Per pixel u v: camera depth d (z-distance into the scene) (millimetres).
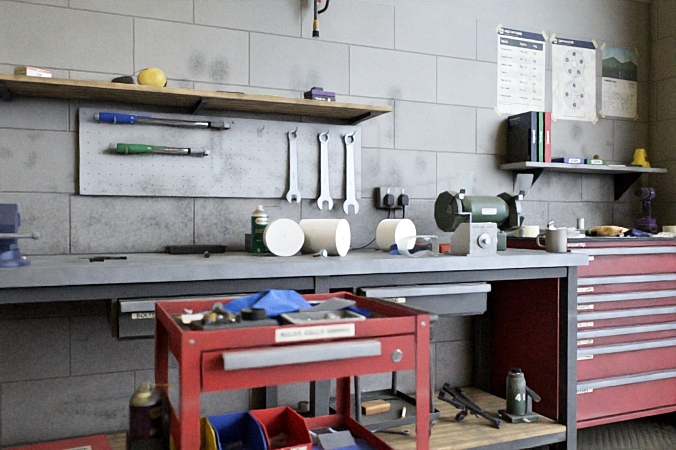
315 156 2530
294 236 2082
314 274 1852
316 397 1894
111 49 2226
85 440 1950
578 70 3124
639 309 2648
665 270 2737
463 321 2860
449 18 2809
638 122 3301
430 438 2175
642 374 2667
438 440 2155
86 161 2178
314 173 2529
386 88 2682
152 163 2269
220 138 2370
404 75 2717
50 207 2151
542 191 3040
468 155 2860
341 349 1125
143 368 2284
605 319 2595
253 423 1441
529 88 2999
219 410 2401
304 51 2526
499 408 2522
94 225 2210
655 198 3298
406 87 2722
